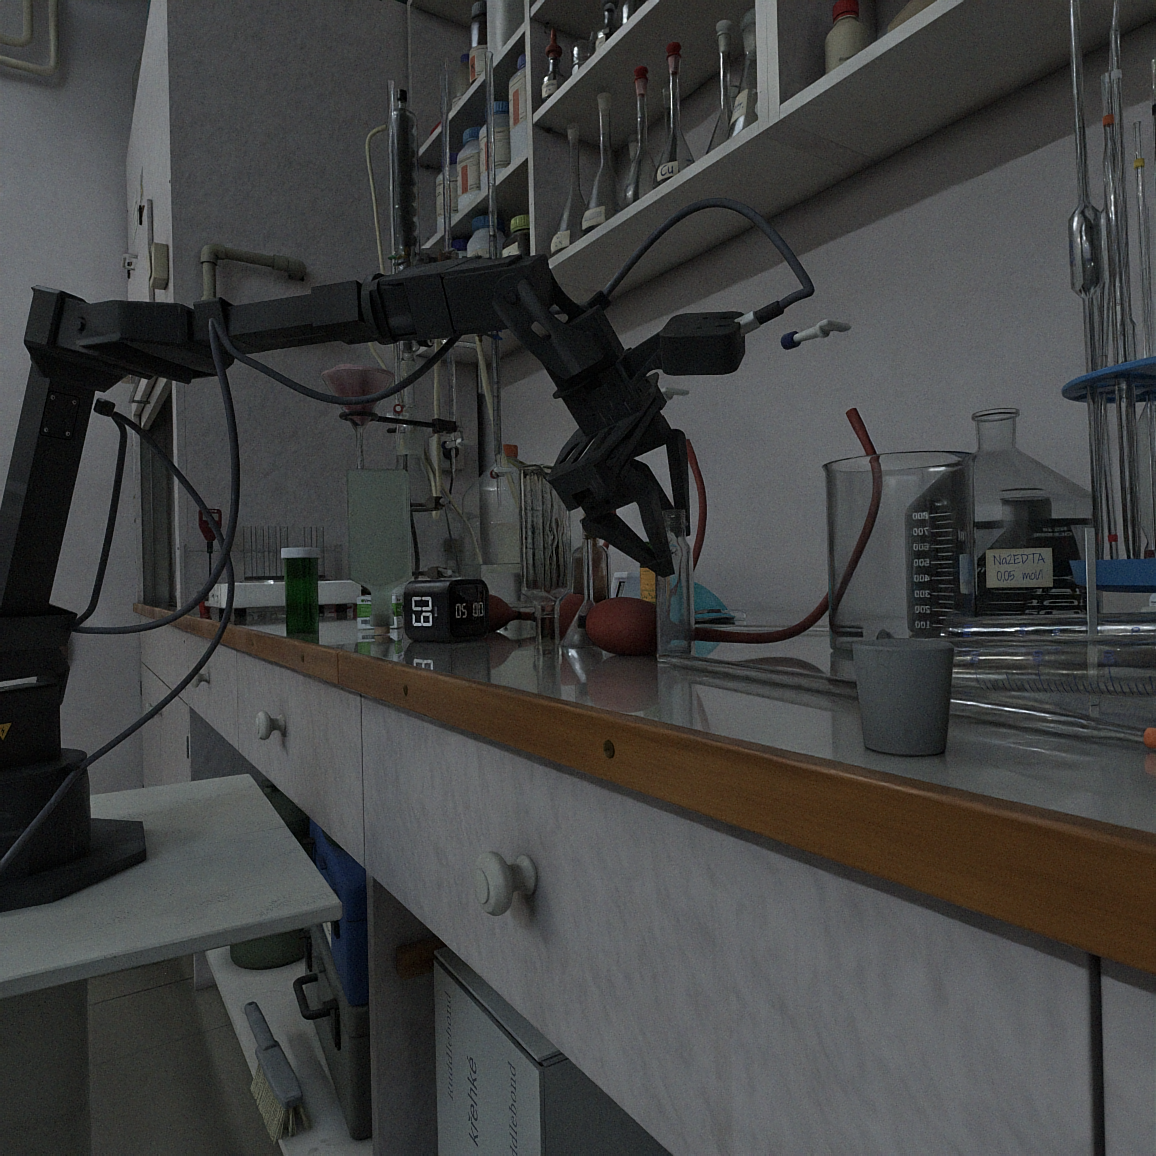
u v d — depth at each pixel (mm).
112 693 2724
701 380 1418
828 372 1185
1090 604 359
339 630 1011
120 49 2767
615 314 1632
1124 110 852
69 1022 615
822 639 721
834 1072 281
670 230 1311
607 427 530
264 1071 1184
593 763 370
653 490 518
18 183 2602
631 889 381
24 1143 583
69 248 2676
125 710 2744
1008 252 958
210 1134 1260
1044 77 920
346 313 519
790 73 1007
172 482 2764
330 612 1566
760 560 1307
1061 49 872
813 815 262
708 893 335
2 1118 574
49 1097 598
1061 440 912
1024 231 942
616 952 392
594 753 369
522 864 460
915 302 1063
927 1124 251
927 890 228
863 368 1133
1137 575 541
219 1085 1382
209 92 1764
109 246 2740
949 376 1025
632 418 512
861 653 279
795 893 295
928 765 259
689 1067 347
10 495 592
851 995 275
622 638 607
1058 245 911
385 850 673
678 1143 355
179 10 1733
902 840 234
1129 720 324
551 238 1527
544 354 503
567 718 388
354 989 1112
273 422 1827
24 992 454
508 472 1378
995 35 846
